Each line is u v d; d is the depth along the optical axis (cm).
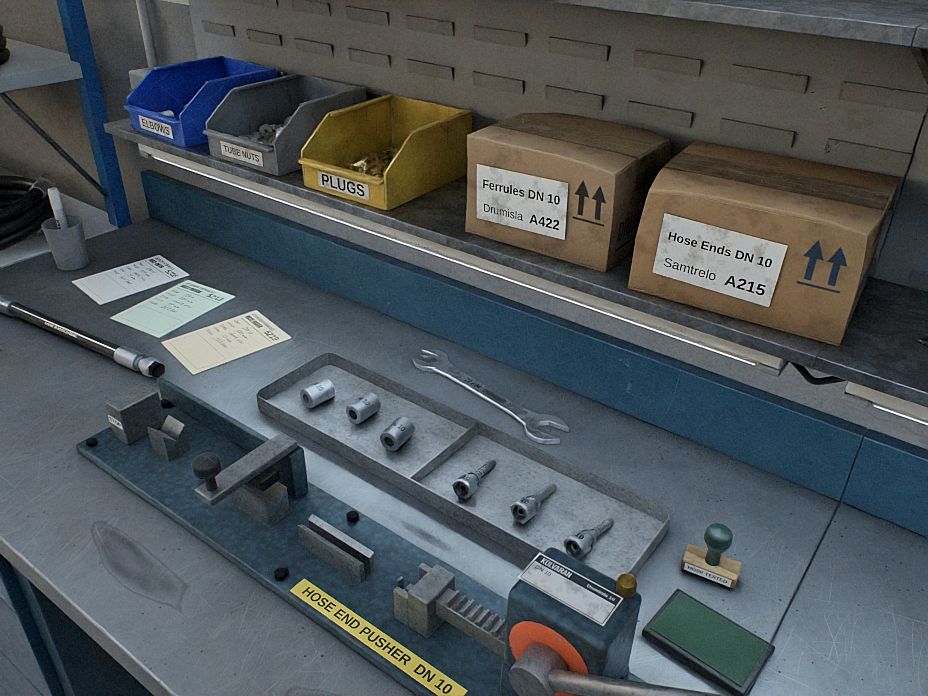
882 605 72.4
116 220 147.3
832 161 70.9
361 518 78.9
